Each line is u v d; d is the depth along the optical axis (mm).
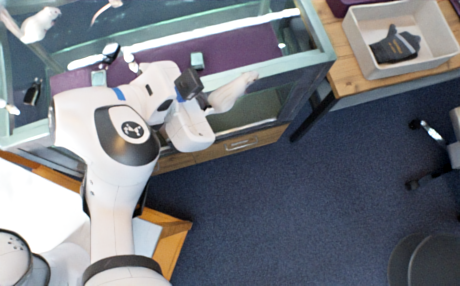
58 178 1436
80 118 375
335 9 1029
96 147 364
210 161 1703
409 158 1739
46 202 716
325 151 1736
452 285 1133
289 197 1661
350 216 1642
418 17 1045
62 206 715
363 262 1577
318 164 1715
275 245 1592
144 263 306
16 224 698
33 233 694
